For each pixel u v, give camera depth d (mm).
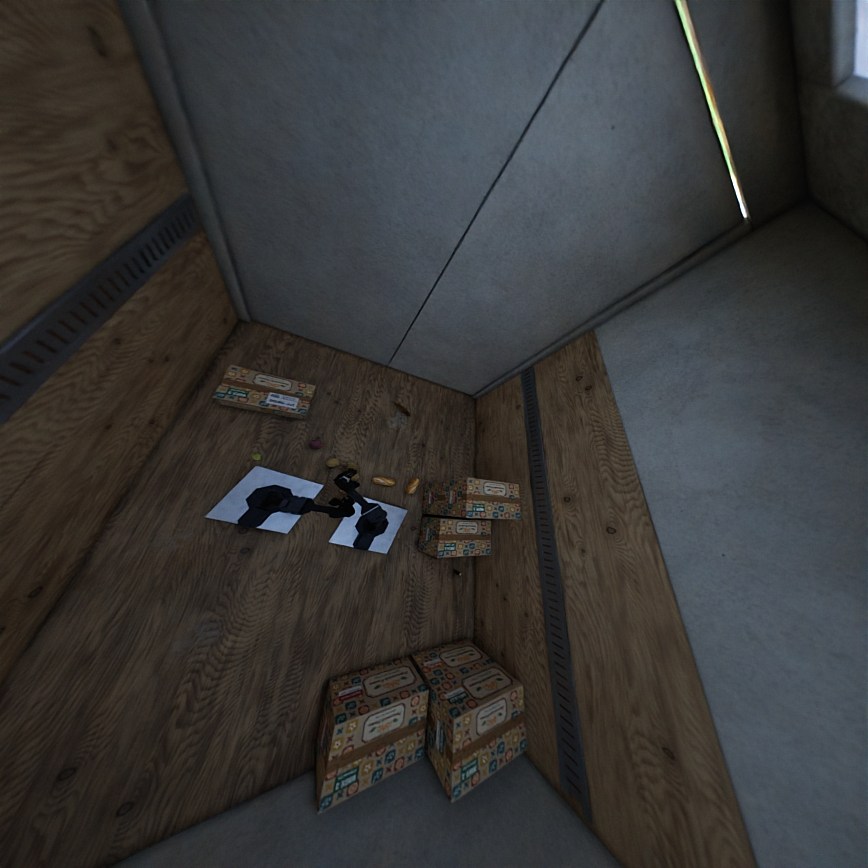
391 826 842
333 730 895
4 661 721
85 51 506
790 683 611
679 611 812
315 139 739
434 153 759
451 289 1230
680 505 881
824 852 527
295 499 950
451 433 2079
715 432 853
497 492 1369
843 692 554
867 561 570
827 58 501
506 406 1939
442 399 2161
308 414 1492
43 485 679
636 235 959
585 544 1127
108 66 547
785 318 783
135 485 1015
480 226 950
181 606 971
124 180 647
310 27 565
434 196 864
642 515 967
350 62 608
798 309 764
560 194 844
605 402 1229
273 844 786
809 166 724
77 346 648
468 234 979
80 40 494
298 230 989
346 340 1647
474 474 2060
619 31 555
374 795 930
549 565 1245
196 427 1185
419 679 1158
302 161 788
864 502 591
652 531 926
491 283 1188
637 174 787
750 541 724
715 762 671
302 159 784
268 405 1291
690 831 676
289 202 898
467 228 981
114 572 913
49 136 493
